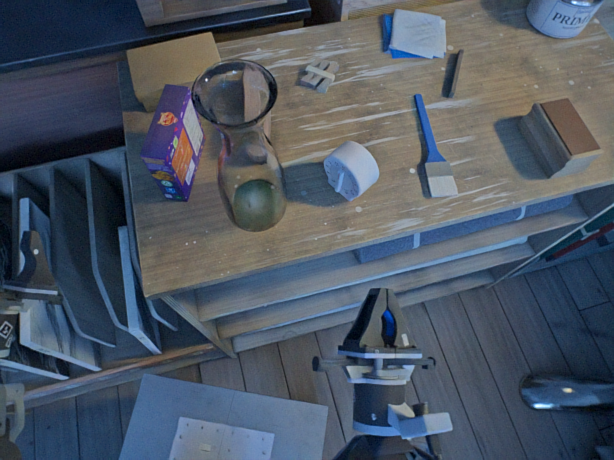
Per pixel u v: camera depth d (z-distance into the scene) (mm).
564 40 855
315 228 670
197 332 1131
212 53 744
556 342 1501
